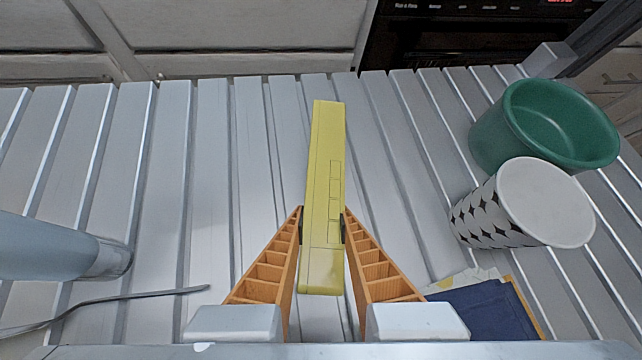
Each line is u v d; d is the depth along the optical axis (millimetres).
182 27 395
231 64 470
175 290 177
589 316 207
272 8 388
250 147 249
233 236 219
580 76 656
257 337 58
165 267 191
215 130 254
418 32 481
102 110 251
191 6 369
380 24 454
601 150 220
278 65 488
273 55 469
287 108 277
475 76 337
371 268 90
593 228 158
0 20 351
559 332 198
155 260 193
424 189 246
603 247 237
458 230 219
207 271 193
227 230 209
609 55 596
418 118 289
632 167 288
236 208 231
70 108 258
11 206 201
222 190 225
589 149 232
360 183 252
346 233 127
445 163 264
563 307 208
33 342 163
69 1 355
